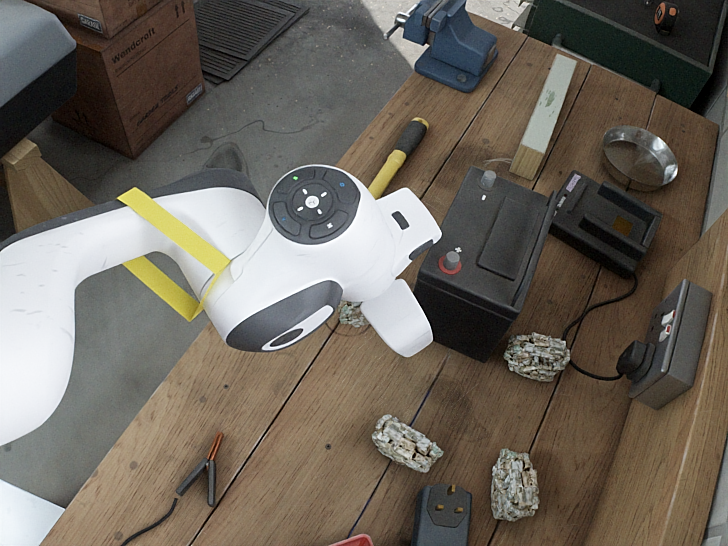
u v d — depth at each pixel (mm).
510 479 655
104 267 468
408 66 2526
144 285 1831
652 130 1104
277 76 2419
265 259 454
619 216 928
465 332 755
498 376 791
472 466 721
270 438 720
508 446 738
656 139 1033
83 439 1547
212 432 717
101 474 673
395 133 1025
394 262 562
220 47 2465
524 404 772
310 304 476
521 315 847
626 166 1021
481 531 677
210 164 2125
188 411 728
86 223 429
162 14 1852
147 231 476
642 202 914
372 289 564
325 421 738
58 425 1560
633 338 841
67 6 1666
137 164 2099
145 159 2115
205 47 2473
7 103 1382
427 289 715
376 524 673
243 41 2499
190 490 675
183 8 1934
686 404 599
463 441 738
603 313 861
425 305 746
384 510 683
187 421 721
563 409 772
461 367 794
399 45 2606
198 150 2158
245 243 484
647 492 579
